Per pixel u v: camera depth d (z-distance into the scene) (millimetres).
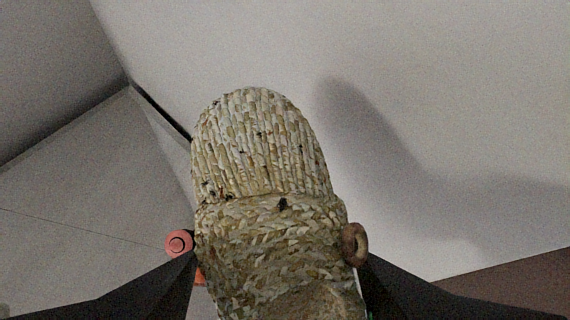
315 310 130
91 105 536
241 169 122
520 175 138
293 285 108
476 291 324
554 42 100
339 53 167
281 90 230
